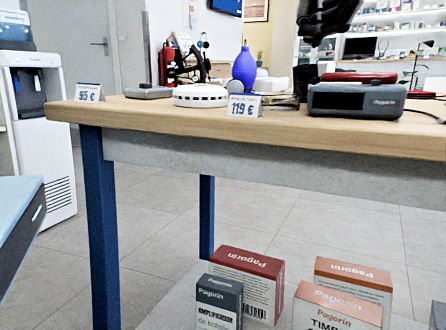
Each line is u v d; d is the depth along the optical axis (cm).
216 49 453.2
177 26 363.4
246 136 53.9
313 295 82.4
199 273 122.3
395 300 148.3
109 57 341.1
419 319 139.2
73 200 213.4
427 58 531.1
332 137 48.9
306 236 195.7
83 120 66.3
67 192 208.6
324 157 55.0
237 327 89.5
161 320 101.5
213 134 56.1
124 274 160.4
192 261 170.0
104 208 75.6
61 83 196.6
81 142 72.9
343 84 55.0
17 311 140.6
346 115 54.8
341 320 77.9
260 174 60.0
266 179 59.8
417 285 158.6
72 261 171.2
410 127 47.9
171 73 96.4
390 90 51.9
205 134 56.7
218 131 55.7
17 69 187.1
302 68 74.4
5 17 173.9
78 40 350.5
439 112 60.6
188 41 367.6
